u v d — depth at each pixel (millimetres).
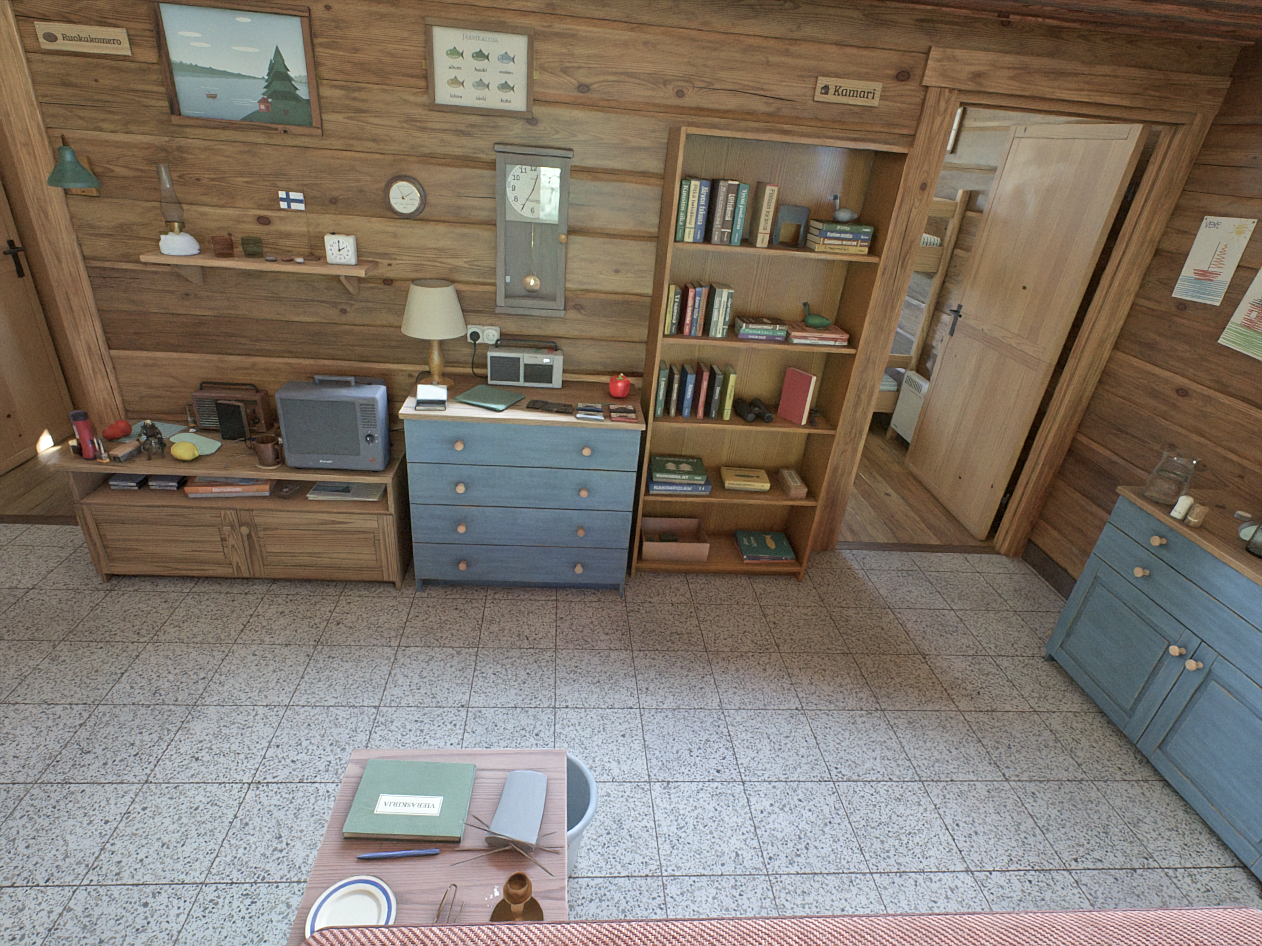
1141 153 2862
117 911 1649
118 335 2683
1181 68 2475
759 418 2834
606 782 2088
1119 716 2379
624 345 2840
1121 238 2836
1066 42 2413
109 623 2534
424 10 2247
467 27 2261
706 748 2233
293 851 1816
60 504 3225
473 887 1187
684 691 2456
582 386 2833
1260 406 2347
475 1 2248
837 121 2486
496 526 2696
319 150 2428
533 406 2565
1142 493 2364
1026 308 3304
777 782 2136
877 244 2481
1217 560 2053
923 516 3811
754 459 3122
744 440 3072
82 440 2463
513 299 2598
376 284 2656
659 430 3021
